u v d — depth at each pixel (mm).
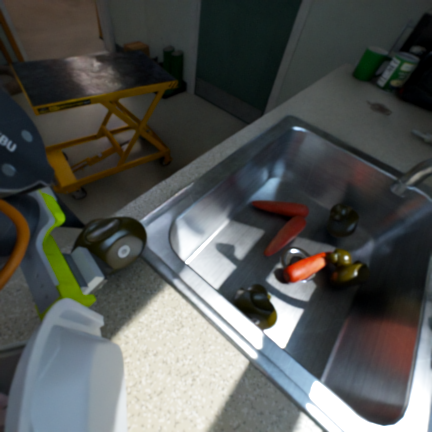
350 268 478
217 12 1791
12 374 207
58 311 111
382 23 1257
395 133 654
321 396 251
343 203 631
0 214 155
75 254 206
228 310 293
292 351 428
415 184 288
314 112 661
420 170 276
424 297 346
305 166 645
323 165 611
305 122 610
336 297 506
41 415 88
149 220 357
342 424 239
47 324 99
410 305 358
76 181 1340
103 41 3000
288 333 447
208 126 2126
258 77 1880
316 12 1411
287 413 240
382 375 312
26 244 144
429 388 271
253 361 262
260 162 549
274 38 1642
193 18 1938
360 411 292
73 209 1391
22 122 128
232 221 592
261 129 565
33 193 200
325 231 615
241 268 517
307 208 608
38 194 201
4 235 160
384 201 560
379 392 298
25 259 176
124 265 284
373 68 833
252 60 1831
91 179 1389
